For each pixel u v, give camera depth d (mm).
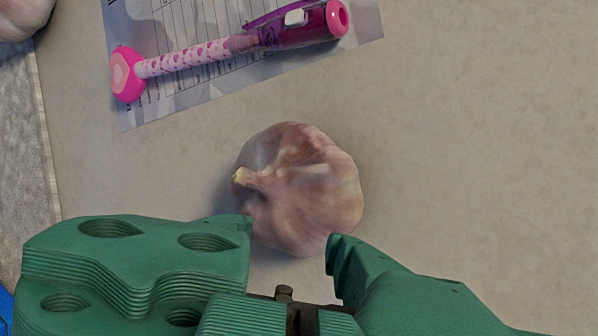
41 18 295
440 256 175
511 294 162
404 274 52
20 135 334
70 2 301
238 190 176
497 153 163
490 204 165
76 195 306
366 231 191
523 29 157
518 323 161
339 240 116
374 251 104
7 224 349
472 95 166
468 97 167
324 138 177
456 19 168
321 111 201
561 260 153
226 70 229
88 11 290
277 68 213
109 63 258
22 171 334
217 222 103
